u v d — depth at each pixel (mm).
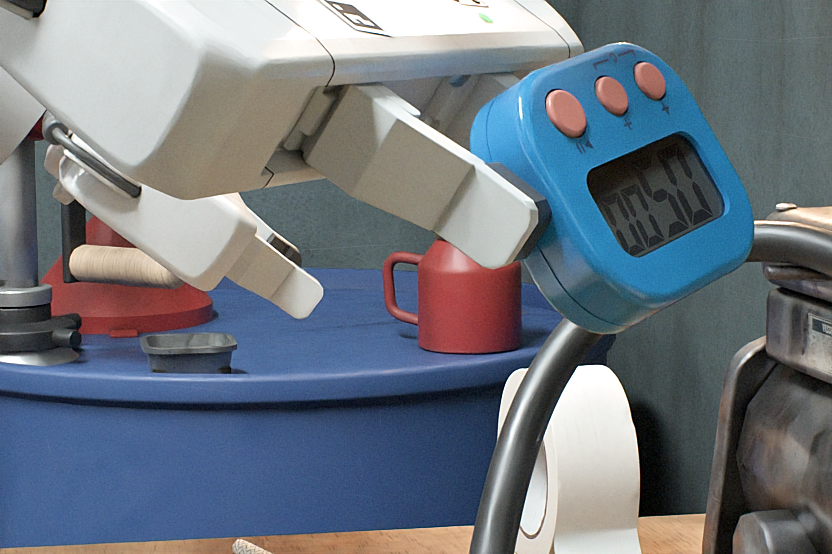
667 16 1794
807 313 887
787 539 881
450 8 542
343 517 1491
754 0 1583
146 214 844
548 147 482
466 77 537
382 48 480
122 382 1471
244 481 1478
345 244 2065
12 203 1615
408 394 1490
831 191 1445
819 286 869
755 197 1594
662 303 486
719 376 1688
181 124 426
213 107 426
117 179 835
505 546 781
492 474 807
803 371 896
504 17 565
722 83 1660
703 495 1736
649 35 1846
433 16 526
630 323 492
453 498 1525
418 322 1678
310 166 480
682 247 498
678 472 1800
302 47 447
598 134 496
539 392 827
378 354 1652
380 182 472
